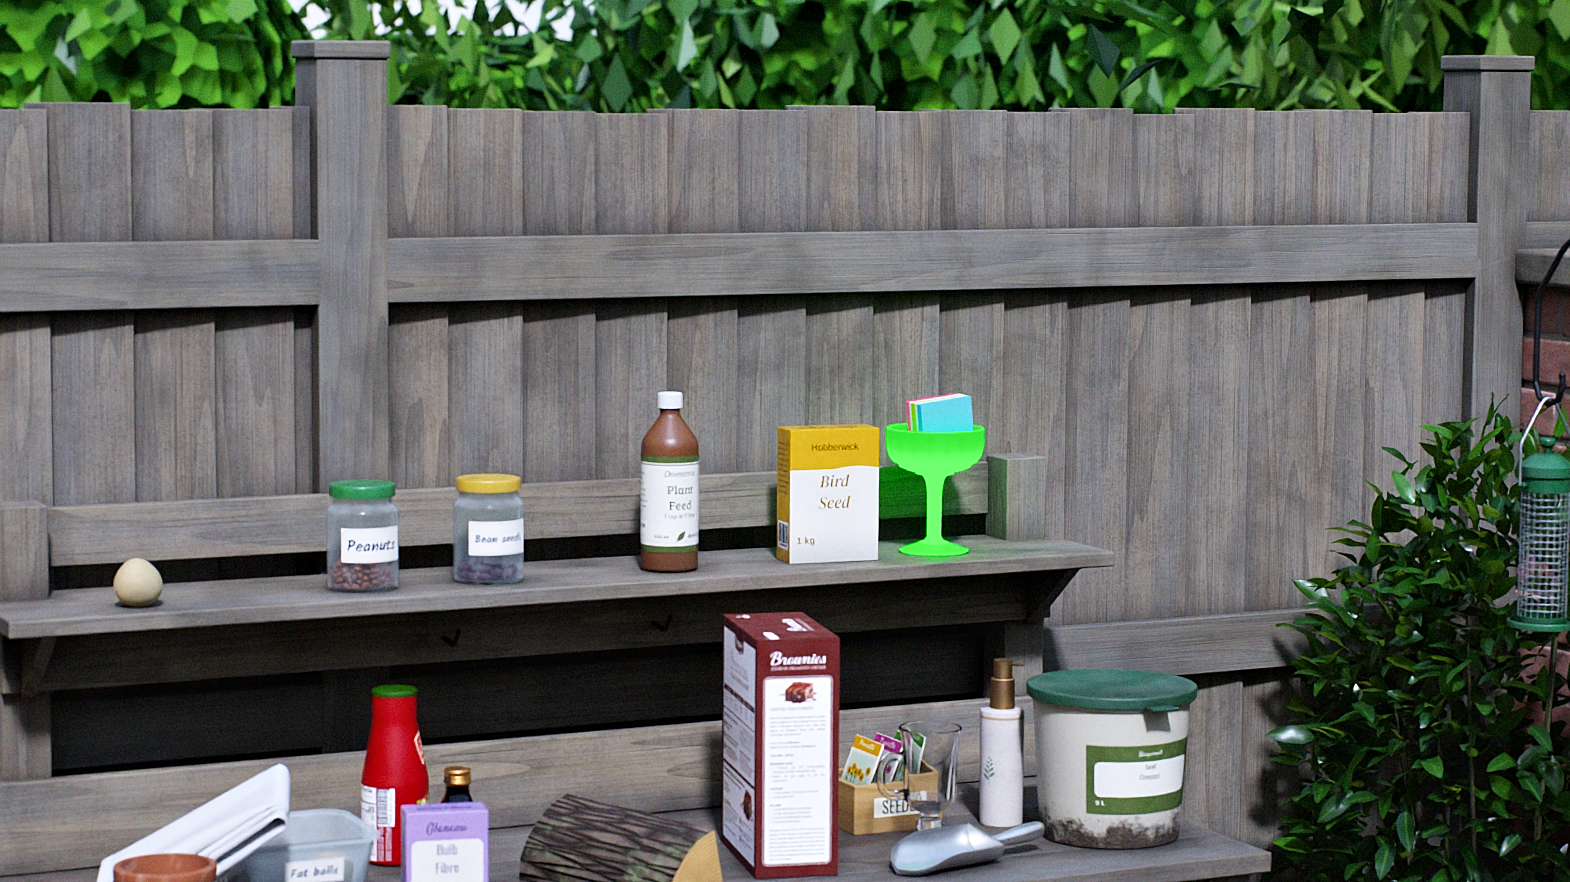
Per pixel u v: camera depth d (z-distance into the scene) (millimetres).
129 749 3978
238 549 3980
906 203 4400
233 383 4022
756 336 4324
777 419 4346
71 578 3958
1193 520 4653
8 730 3828
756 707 3820
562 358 4204
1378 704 4821
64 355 3929
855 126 4353
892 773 4103
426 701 4139
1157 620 4612
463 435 4160
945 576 4188
